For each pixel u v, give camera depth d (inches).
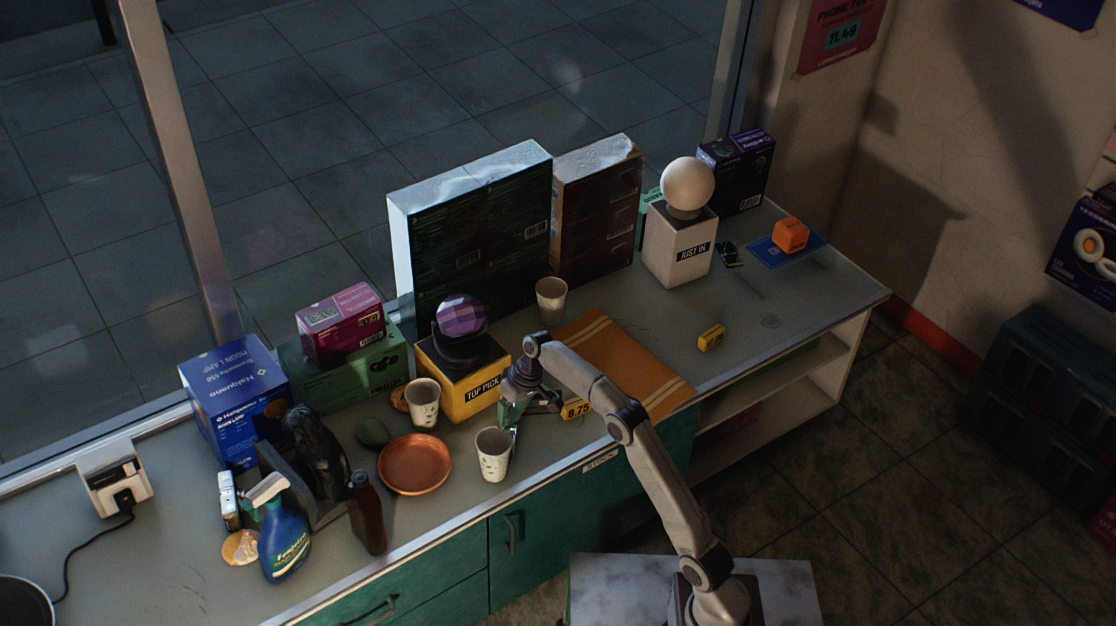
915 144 117.23
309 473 79.11
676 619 76.94
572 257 98.99
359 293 87.21
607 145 96.22
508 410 86.18
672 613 78.91
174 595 77.40
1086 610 101.93
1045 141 103.20
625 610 85.63
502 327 98.26
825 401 115.63
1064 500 110.86
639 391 92.48
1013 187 108.44
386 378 91.05
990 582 103.95
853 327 108.28
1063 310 109.07
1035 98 102.32
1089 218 95.24
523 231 92.99
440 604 89.49
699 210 98.53
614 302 101.06
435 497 84.02
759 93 111.48
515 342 96.85
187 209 78.52
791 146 117.12
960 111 110.39
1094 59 95.67
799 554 105.76
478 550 87.57
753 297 101.94
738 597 72.93
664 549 105.79
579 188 93.18
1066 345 106.25
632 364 94.86
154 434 88.28
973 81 107.61
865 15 109.52
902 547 106.66
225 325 87.80
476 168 88.08
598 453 88.43
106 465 78.80
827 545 106.61
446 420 89.85
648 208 100.37
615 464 92.59
